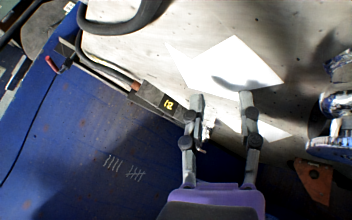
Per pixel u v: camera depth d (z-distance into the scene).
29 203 0.342
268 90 0.170
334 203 0.489
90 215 0.417
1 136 0.317
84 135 0.423
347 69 0.060
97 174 0.435
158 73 0.266
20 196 0.334
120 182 0.465
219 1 0.102
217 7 0.108
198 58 0.179
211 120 0.329
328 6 0.069
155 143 0.517
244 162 0.717
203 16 0.122
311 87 0.126
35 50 0.529
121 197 0.464
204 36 0.144
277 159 0.444
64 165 0.394
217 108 0.293
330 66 0.069
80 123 0.419
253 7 0.092
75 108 0.413
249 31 0.114
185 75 0.230
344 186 0.303
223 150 0.632
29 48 0.518
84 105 0.424
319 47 0.090
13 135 0.330
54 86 0.386
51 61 0.317
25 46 0.510
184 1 0.115
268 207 0.408
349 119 0.055
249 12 0.098
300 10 0.077
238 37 0.125
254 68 0.149
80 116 0.419
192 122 0.153
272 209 0.388
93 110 0.435
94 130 0.436
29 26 0.513
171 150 0.543
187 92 0.287
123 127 0.473
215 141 0.596
